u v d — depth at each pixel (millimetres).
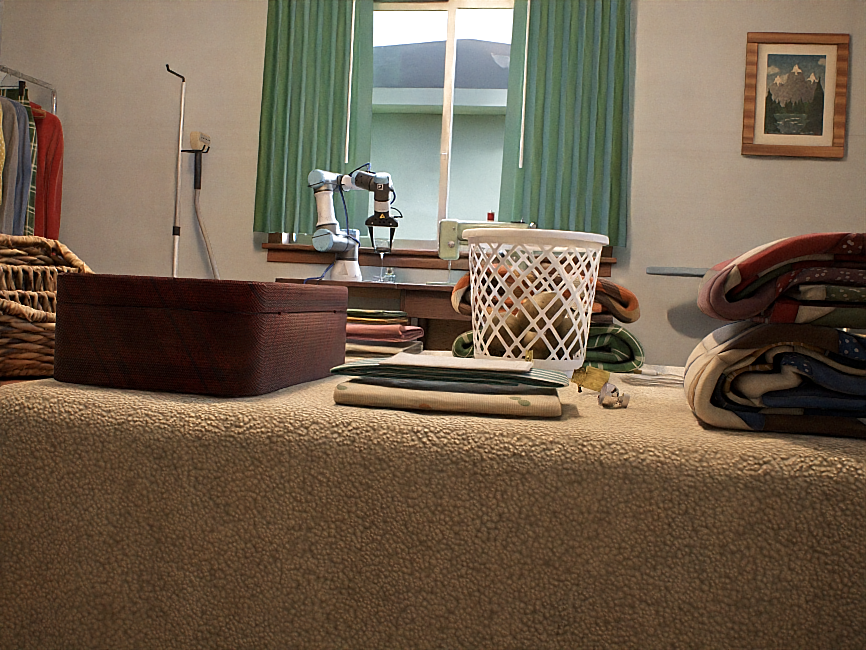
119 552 1225
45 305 1880
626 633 1119
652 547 1114
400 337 2249
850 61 4033
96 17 4617
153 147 4580
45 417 1254
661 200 4182
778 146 4059
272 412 1220
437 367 1337
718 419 1206
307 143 4297
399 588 1167
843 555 1082
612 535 1126
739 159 4121
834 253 1191
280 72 4308
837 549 1083
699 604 1101
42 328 1791
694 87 4147
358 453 1178
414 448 1170
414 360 1397
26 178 4011
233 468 1204
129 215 4608
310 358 1540
